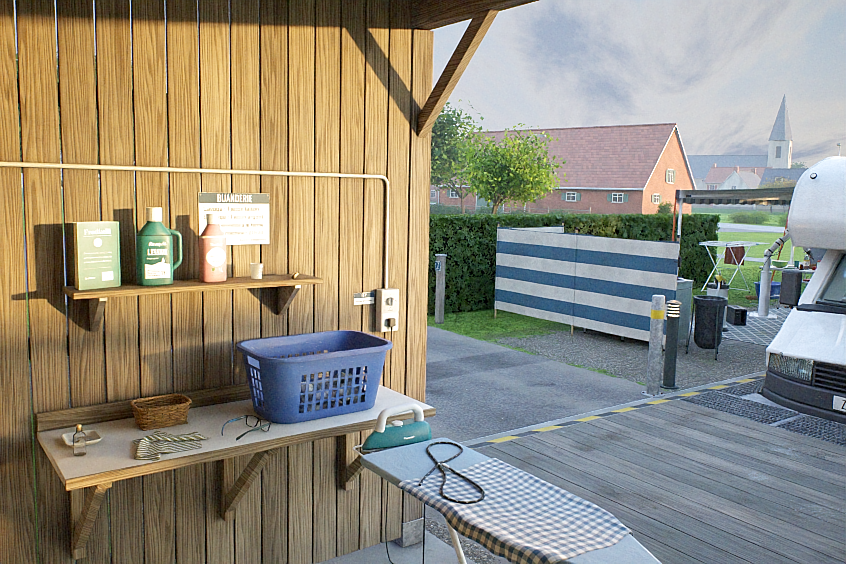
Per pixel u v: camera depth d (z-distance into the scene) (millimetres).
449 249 10521
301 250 3178
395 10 3321
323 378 2812
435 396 6413
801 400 6225
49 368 2642
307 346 3132
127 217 2741
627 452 5134
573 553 1863
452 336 9059
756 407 6300
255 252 3055
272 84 3018
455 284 10675
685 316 8651
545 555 1847
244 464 3132
